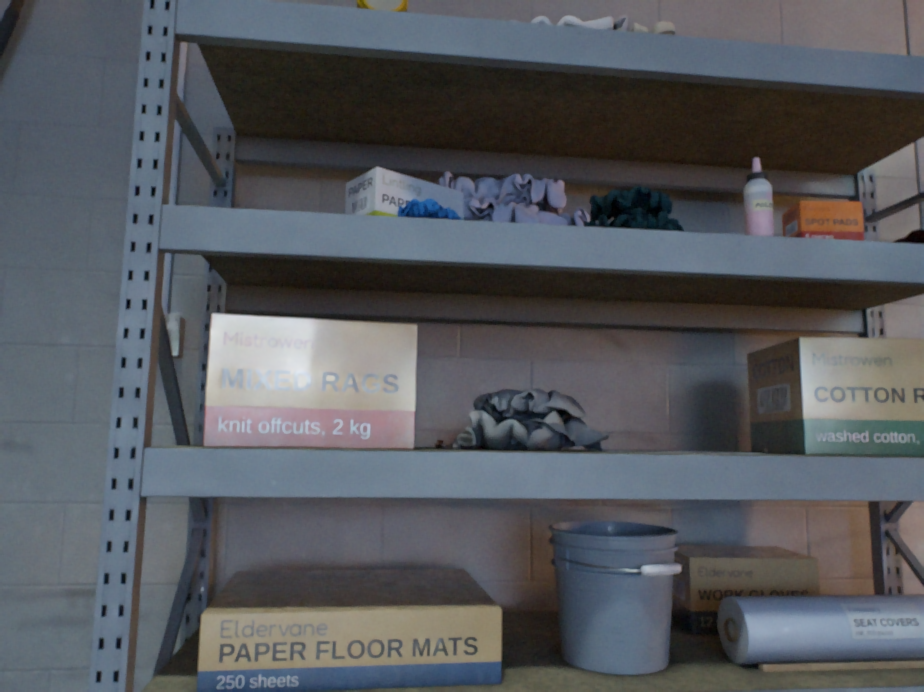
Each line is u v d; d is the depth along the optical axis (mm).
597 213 1469
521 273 1635
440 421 1962
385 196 1388
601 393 2027
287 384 1300
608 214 1439
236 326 1292
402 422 1342
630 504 1995
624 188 2121
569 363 2028
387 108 1695
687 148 1898
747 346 2100
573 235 1318
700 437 2045
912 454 1422
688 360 2073
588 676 1310
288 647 1213
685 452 1447
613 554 1328
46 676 1760
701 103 1646
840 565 2044
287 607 1258
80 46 1982
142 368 1192
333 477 1207
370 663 1230
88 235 1917
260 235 1248
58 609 1783
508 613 1780
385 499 1916
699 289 1775
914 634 1389
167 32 1319
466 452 1242
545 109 1688
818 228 1430
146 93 1256
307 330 1322
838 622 1380
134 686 1780
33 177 1918
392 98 1645
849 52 1442
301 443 1293
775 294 1821
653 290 1795
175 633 1482
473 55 1342
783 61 1421
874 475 1325
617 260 1322
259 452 1198
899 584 1903
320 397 1312
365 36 1321
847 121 1726
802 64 1425
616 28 1453
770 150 1903
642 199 1420
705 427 2051
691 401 2056
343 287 1816
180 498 1854
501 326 2019
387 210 1388
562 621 1403
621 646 1318
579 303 1913
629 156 1957
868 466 1326
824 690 1261
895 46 2302
